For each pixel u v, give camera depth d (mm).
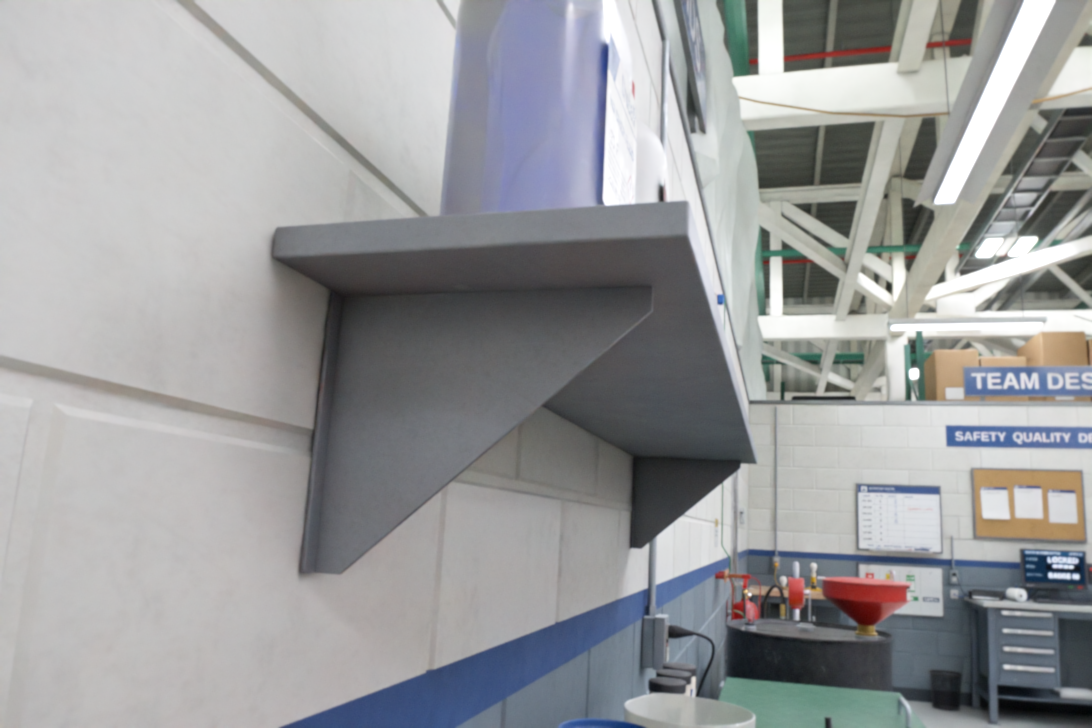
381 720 583
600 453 1306
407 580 627
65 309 324
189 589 393
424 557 658
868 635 2759
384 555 591
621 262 431
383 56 592
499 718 831
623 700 1493
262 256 452
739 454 1427
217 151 415
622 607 1483
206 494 406
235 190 429
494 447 821
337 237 445
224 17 419
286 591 472
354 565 549
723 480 1540
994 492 6850
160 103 375
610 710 1378
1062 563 6454
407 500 485
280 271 469
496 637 824
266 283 456
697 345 612
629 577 1554
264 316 454
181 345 390
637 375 745
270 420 460
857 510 7137
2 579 298
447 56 707
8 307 299
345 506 496
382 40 590
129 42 356
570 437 1119
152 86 370
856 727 1903
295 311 483
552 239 408
